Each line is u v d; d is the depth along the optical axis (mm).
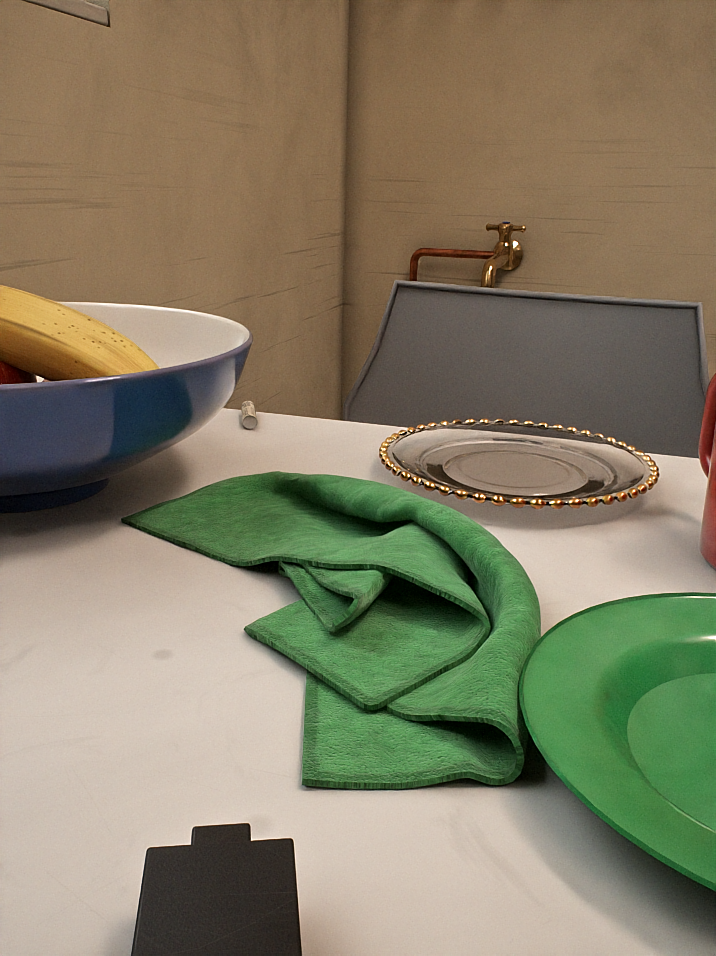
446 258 1648
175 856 197
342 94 1583
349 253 1699
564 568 404
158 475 513
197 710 288
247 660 319
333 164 1582
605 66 1473
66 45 824
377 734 274
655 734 274
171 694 297
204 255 1143
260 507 454
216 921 180
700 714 285
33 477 395
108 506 463
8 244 779
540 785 257
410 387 1003
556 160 1540
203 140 1103
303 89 1402
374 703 283
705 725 279
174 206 1053
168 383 393
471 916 210
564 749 244
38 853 226
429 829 238
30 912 207
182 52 1028
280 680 307
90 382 365
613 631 312
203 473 519
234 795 249
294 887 190
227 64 1141
